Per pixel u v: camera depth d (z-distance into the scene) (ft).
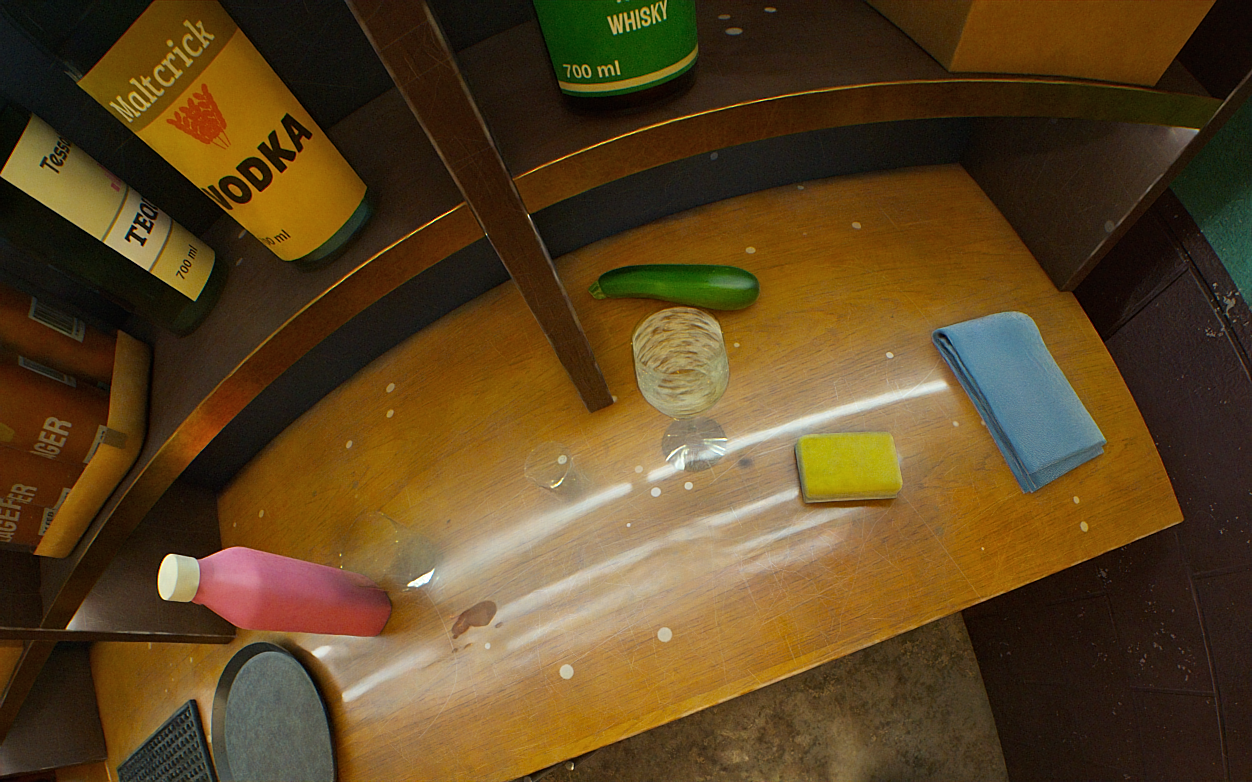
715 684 1.459
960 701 4.243
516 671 1.520
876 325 1.318
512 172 0.549
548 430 1.458
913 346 1.311
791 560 1.412
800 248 1.317
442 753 1.569
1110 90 0.382
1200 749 1.736
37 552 0.629
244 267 0.618
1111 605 2.188
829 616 1.411
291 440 1.573
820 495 1.322
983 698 4.215
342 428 1.541
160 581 0.756
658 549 1.449
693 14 0.354
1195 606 1.568
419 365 1.490
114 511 0.685
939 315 1.287
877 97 0.480
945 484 1.341
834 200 1.280
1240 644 1.353
